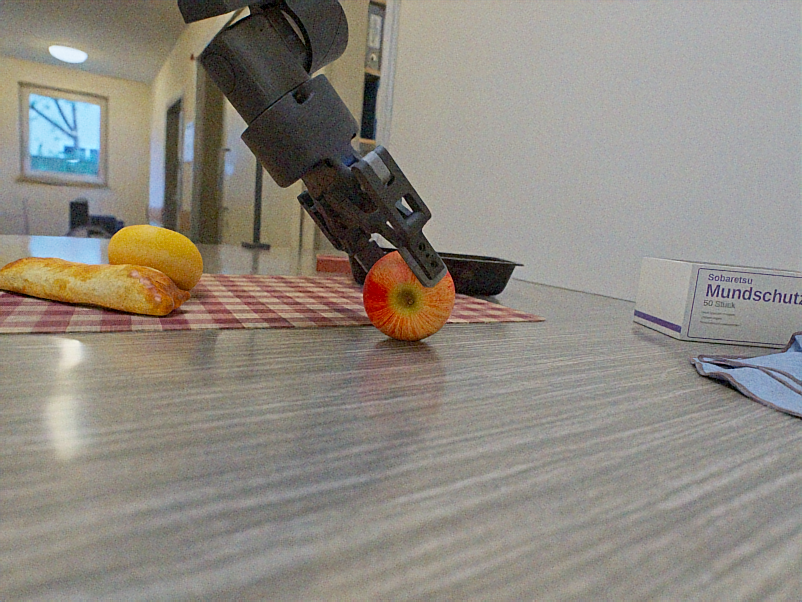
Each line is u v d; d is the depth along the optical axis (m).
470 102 1.168
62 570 0.124
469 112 1.171
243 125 2.771
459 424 0.243
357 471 0.188
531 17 1.008
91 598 0.116
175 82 5.100
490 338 0.445
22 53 5.816
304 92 0.331
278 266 0.889
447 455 0.208
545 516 0.169
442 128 1.258
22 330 0.331
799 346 0.415
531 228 1.015
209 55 0.323
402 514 0.163
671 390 0.331
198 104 3.904
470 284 0.709
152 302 0.399
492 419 0.253
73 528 0.141
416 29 1.349
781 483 0.208
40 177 6.505
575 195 0.925
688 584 0.140
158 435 0.203
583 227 0.911
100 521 0.145
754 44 0.674
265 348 0.347
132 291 0.399
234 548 0.139
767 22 0.661
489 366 0.352
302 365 0.316
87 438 0.194
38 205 6.449
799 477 0.215
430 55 1.297
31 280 0.428
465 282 0.708
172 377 0.272
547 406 0.279
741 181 0.691
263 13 0.344
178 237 0.468
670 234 0.777
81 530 0.140
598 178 0.883
